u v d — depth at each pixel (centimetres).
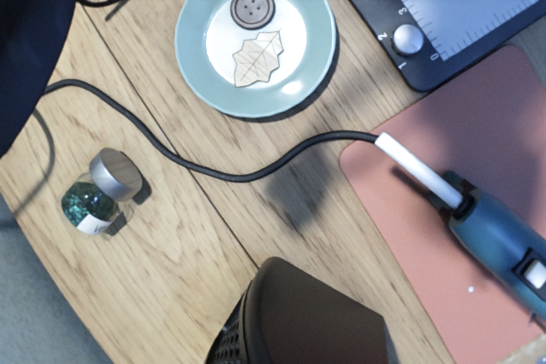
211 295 32.5
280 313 23.7
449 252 28.8
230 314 29.3
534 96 26.2
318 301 27.5
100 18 30.7
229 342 24.7
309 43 28.2
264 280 26.4
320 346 22.4
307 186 30.1
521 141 26.9
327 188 29.9
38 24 7.3
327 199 30.0
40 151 33.2
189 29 28.5
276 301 24.7
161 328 33.7
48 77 8.1
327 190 29.9
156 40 30.3
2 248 33.4
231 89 29.3
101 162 28.1
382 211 29.2
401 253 29.4
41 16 7.1
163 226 32.3
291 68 28.7
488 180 27.6
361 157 28.9
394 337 30.6
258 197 30.7
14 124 7.7
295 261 31.0
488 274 28.5
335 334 24.5
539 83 26.0
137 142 31.6
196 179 31.3
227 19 28.8
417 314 30.1
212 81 29.2
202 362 33.5
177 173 31.5
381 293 30.3
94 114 31.9
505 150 27.2
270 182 30.4
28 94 7.9
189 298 32.8
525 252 17.3
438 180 18.7
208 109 30.4
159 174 31.7
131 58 30.8
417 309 30.1
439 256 28.9
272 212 30.7
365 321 28.2
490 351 29.3
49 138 32.9
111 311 34.3
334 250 30.4
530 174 27.0
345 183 29.6
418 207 28.7
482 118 27.1
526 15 25.0
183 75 28.5
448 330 29.6
